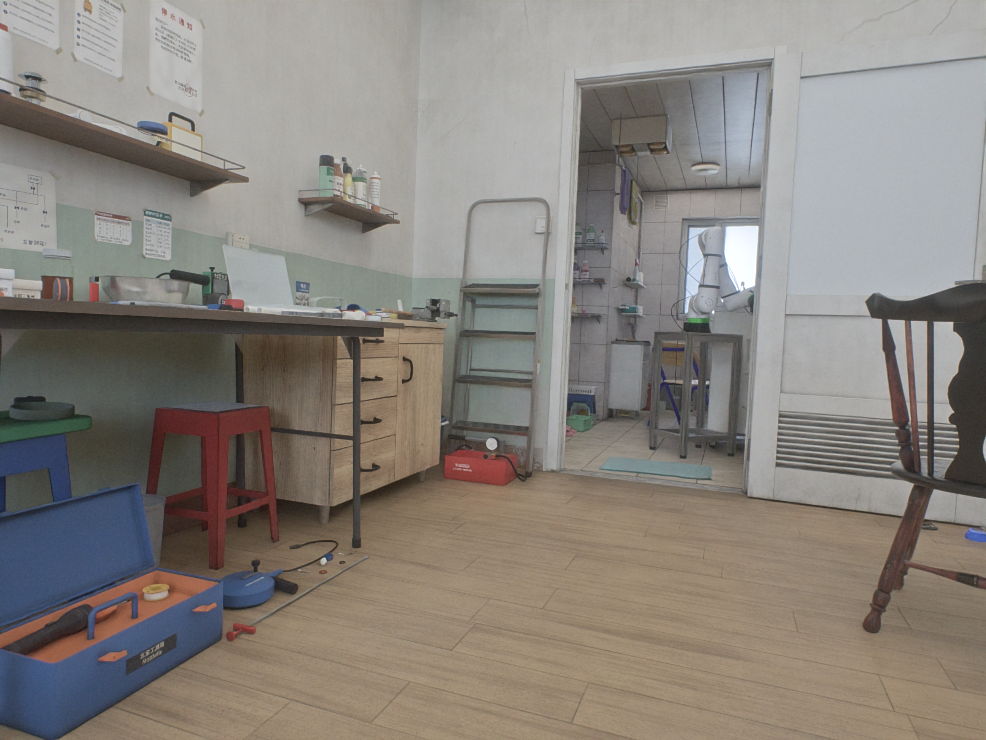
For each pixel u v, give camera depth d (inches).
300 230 105.83
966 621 67.01
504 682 51.60
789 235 112.94
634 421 222.32
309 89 105.94
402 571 74.58
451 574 74.27
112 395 75.32
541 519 98.17
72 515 53.83
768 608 68.27
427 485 117.05
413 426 110.48
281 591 67.58
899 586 75.03
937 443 108.97
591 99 172.06
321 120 109.40
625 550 85.26
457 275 139.38
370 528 90.27
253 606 63.48
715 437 157.76
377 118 125.96
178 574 58.09
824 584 75.89
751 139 200.09
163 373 81.91
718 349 169.13
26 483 66.62
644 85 161.21
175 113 78.93
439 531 90.18
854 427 110.54
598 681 52.34
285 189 101.78
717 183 256.55
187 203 83.93
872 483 109.04
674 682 52.65
